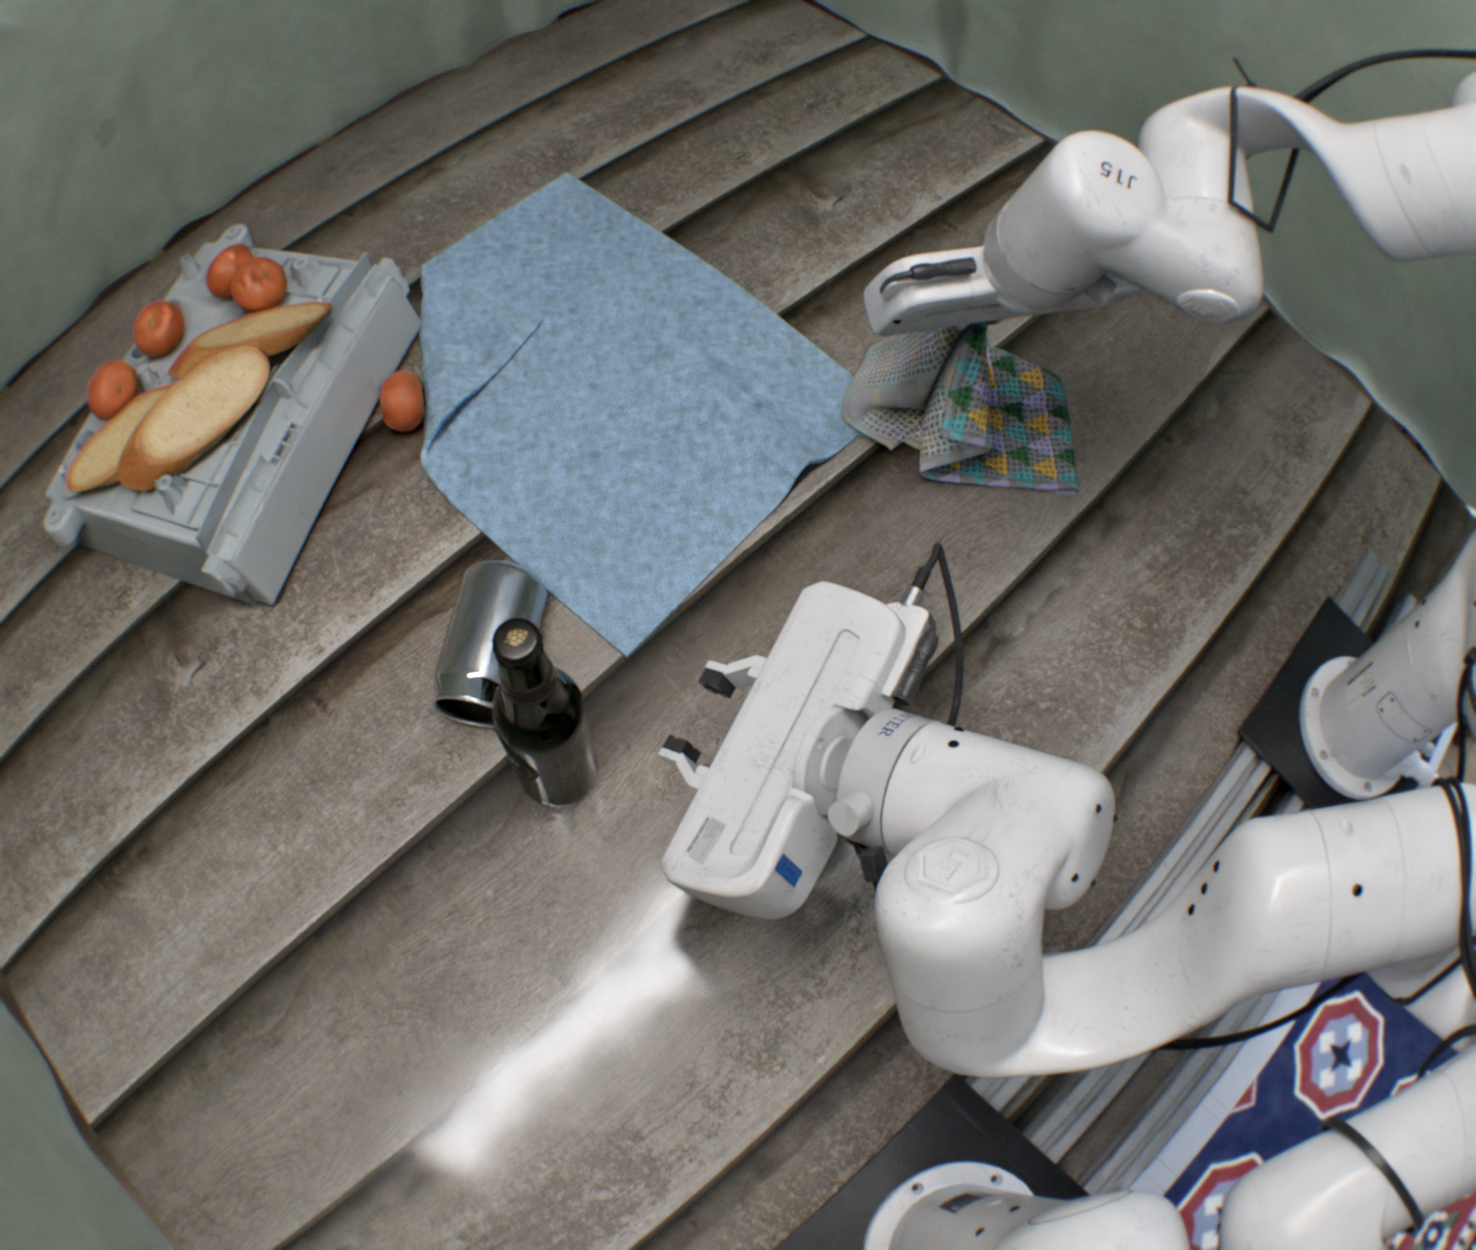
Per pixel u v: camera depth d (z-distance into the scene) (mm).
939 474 896
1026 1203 474
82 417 912
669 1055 705
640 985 725
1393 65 640
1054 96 1069
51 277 888
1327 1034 1457
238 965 711
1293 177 890
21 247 812
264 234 1014
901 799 533
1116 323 997
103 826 746
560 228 1010
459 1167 663
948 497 899
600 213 1021
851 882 761
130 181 893
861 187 1059
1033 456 914
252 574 788
